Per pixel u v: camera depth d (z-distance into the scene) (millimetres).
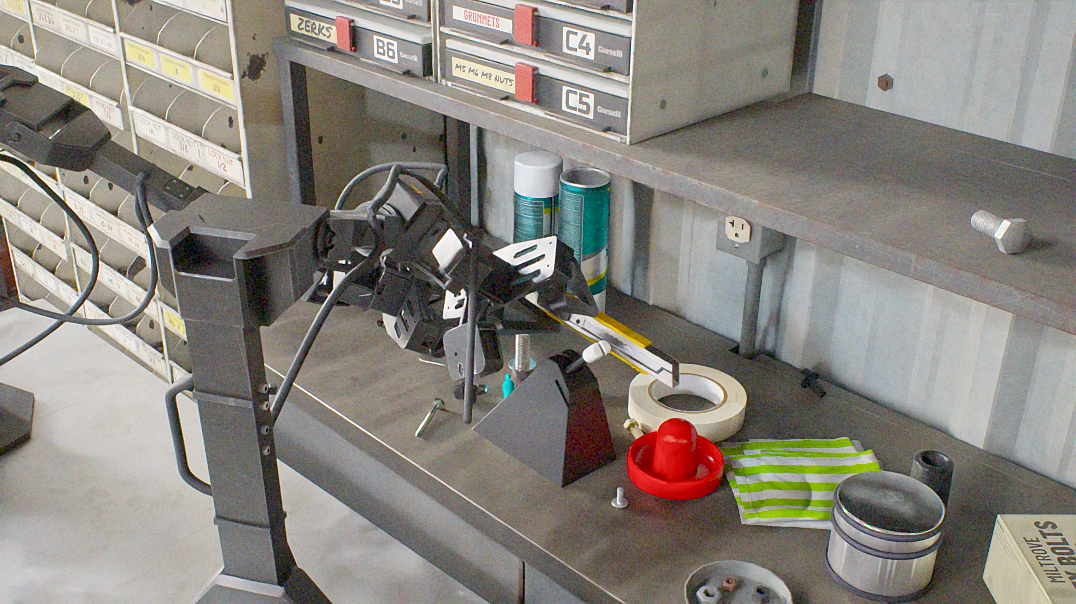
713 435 1203
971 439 1215
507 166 1663
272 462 765
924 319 1242
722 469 1135
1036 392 1175
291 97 1417
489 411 1258
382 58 1274
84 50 1781
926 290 1231
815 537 1070
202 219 717
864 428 1236
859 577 993
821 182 981
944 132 1105
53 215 2055
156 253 717
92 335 1513
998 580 987
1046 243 871
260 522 775
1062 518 985
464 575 1202
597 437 1153
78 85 1723
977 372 1185
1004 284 808
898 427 1239
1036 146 1069
